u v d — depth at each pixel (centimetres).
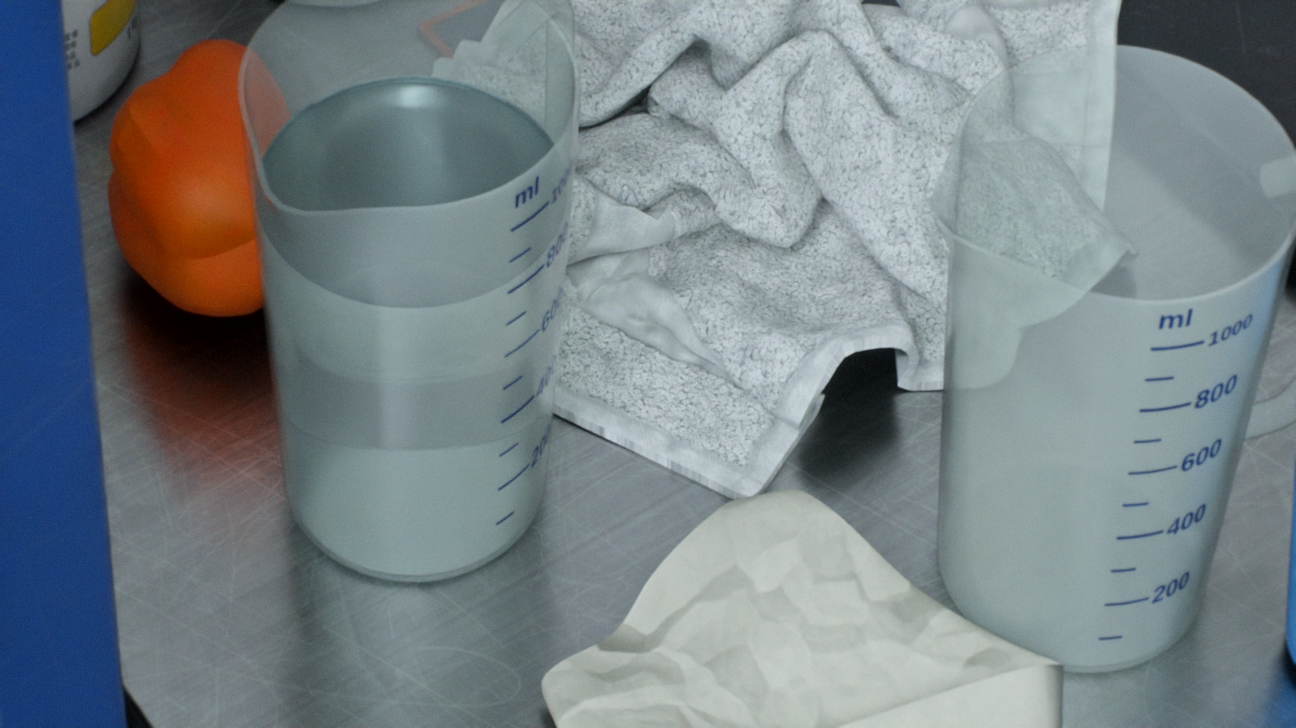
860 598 110.1
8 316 81.2
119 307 120.5
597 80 127.0
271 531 113.3
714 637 109.0
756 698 107.5
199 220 115.1
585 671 108.0
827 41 121.2
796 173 121.6
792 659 108.4
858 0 132.2
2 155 78.5
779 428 116.9
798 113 121.9
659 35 122.1
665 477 115.7
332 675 109.0
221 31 131.4
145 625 110.2
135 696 108.1
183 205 115.1
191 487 114.5
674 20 121.9
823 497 115.3
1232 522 115.2
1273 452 117.6
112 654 89.8
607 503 114.7
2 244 79.9
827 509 112.4
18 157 78.9
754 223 121.4
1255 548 114.4
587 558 112.9
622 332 119.9
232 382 118.1
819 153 121.1
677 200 120.9
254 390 117.9
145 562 112.1
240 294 116.6
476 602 111.4
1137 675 110.3
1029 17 132.1
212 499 114.2
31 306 81.5
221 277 116.2
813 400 115.8
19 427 83.3
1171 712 109.3
